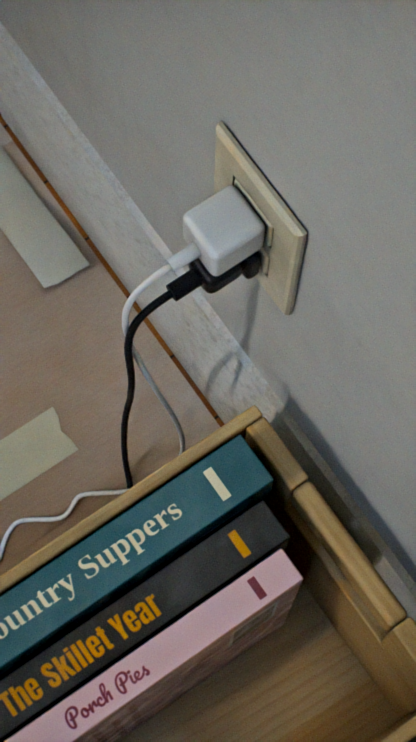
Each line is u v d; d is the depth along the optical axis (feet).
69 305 3.737
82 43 2.905
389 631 3.089
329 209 2.184
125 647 2.845
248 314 3.010
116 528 2.861
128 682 2.794
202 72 2.336
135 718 3.166
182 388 3.673
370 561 3.172
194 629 2.823
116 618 2.861
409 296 2.100
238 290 2.966
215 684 3.441
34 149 3.744
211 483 2.887
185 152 2.706
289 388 3.074
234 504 2.875
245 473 2.893
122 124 3.006
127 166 3.190
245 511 2.924
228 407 3.481
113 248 3.585
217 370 3.346
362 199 2.037
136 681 2.795
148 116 2.788
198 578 2.884
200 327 3.316
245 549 2.900
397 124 1.781
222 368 3.329
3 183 3.818
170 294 2.559
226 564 2.892
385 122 1.810
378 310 2.259
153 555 2.846
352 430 2.821
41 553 2.926
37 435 3.634
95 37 2.791
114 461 3.620
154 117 2.754
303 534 3.147
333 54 1.828
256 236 2.419
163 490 2.882
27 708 2.812
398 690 3.218
